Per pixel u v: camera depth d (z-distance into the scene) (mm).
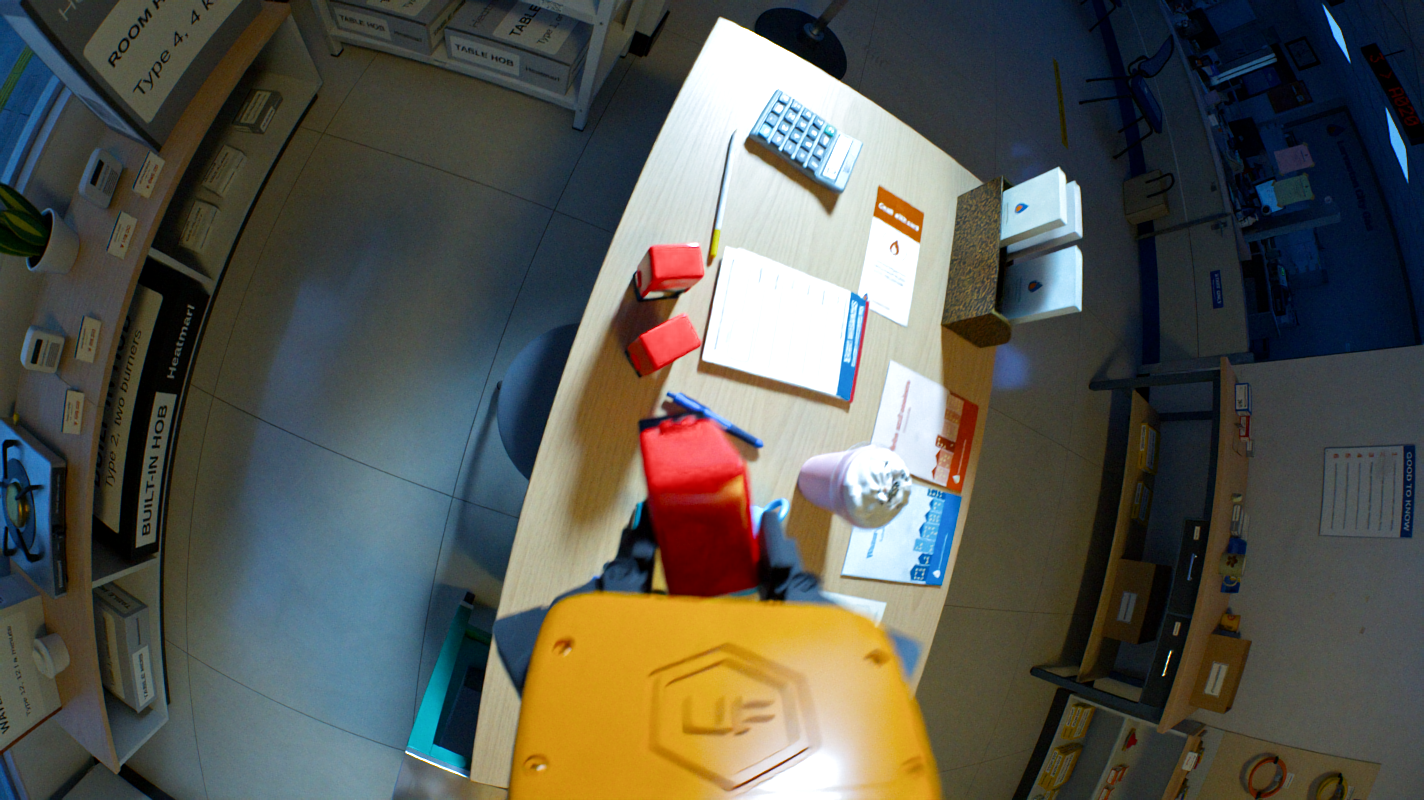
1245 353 1816
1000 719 1873
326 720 871
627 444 557
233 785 650
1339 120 2624
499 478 1156
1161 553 2035
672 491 174
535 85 1107
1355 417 1114
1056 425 2061
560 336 816
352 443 1002
